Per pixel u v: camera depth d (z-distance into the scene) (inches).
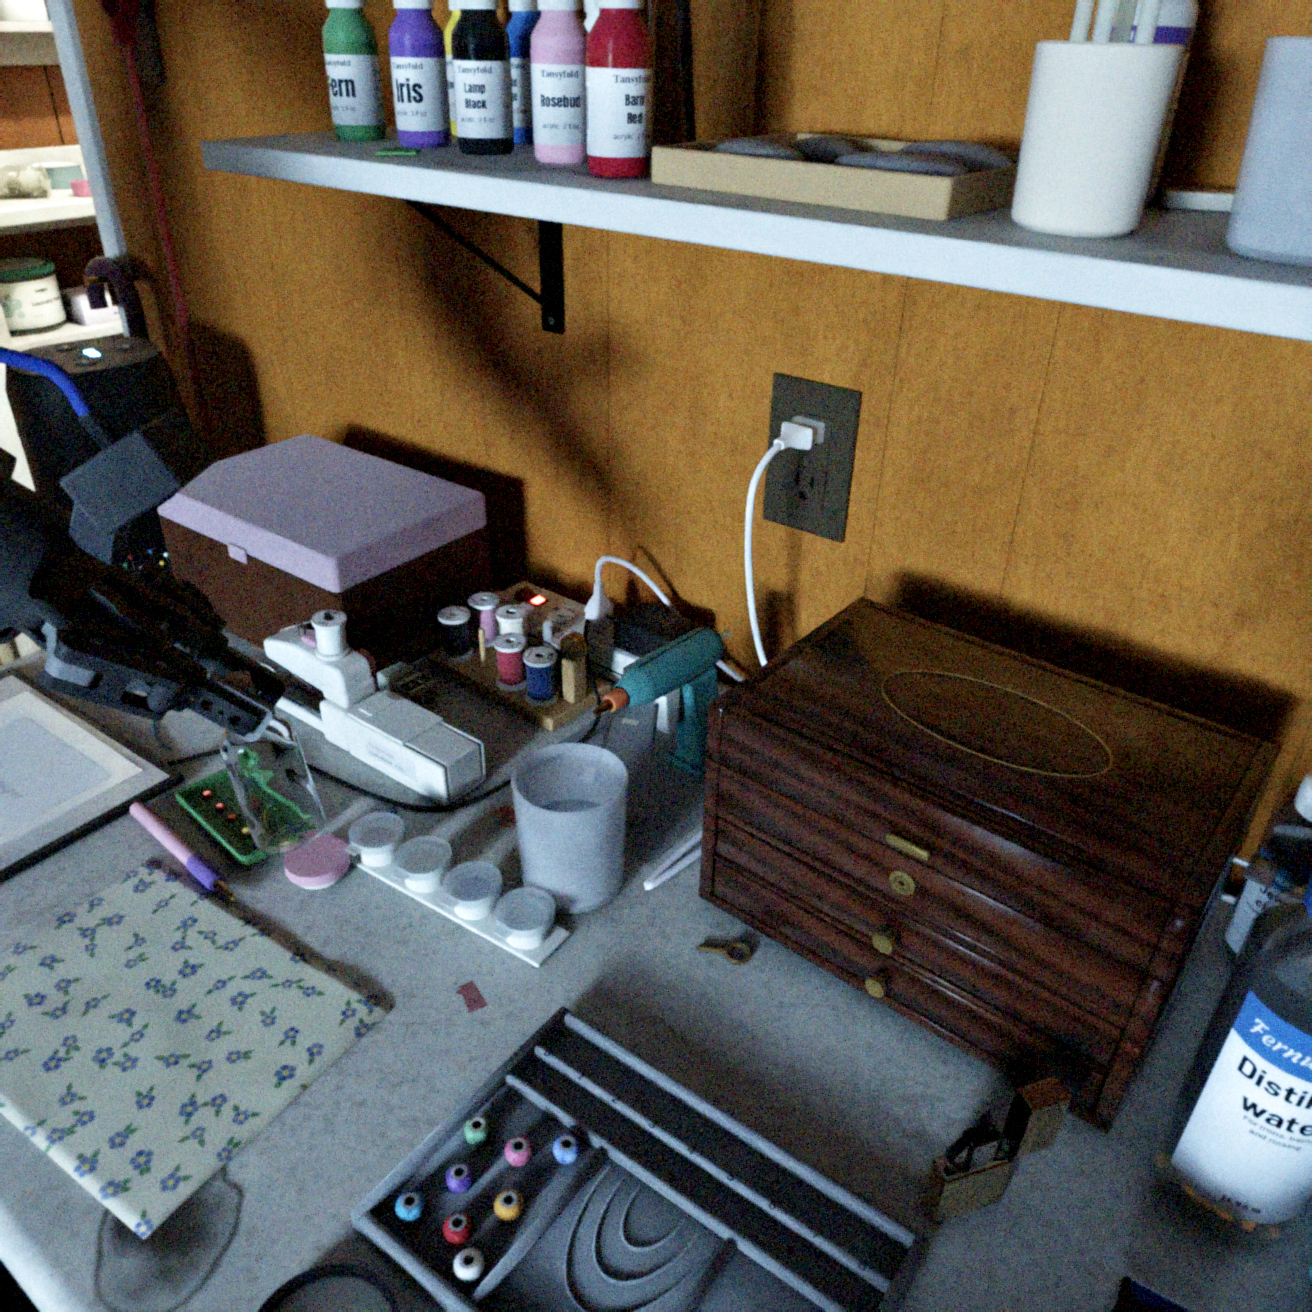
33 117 88.11
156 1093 21.19
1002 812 19.88
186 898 25.92
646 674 27.20
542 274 33.30
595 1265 18.29
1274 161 20.73
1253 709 25.36
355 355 41.07
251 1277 18.19
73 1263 18.30
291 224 40.22
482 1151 20.14
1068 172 16.63
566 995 23.67
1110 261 15.46
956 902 20.66
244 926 25.17
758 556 32.83
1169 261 15.45
